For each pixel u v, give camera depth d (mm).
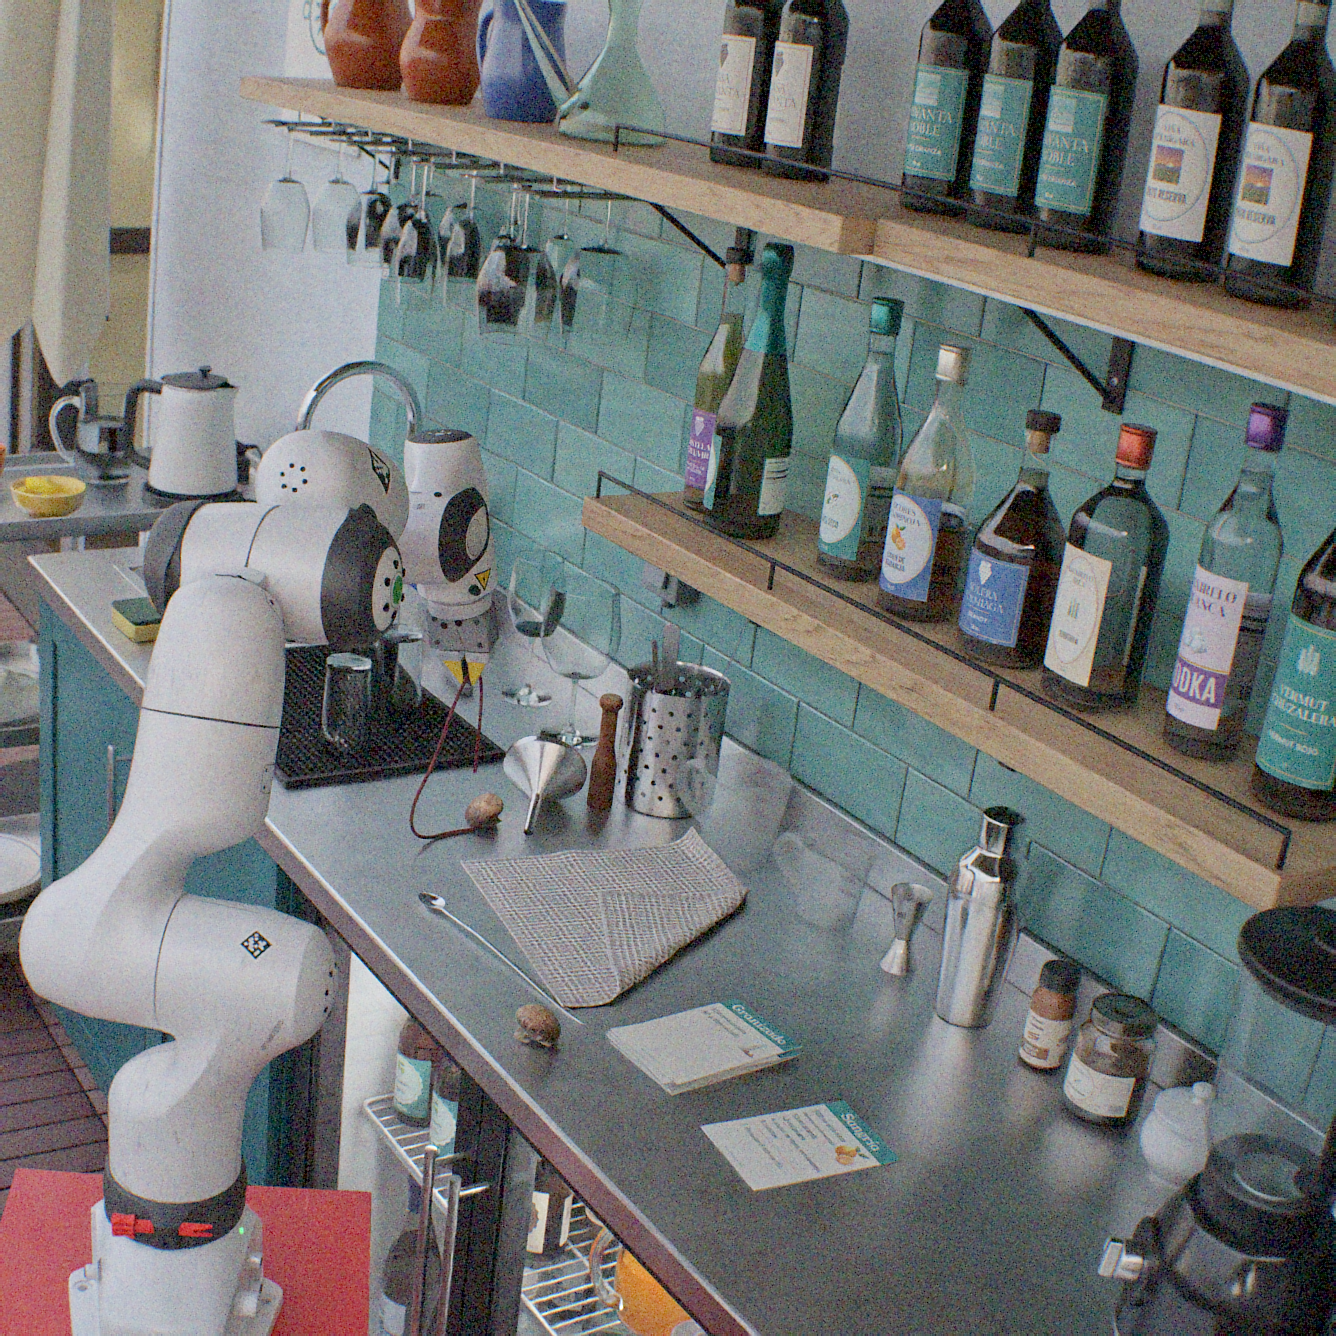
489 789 2294
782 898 2093
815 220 1702
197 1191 1491
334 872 2050
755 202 1776
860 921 2057
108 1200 1509
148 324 4134
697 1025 1799
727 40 2007
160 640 1449
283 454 1581
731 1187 1573
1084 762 1549
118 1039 2887
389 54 2705
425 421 2999
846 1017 1858
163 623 1455
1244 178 1440
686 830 2237
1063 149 1595
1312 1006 1205
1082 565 1631
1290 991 1214
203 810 1421
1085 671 1643
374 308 3147
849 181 2027
